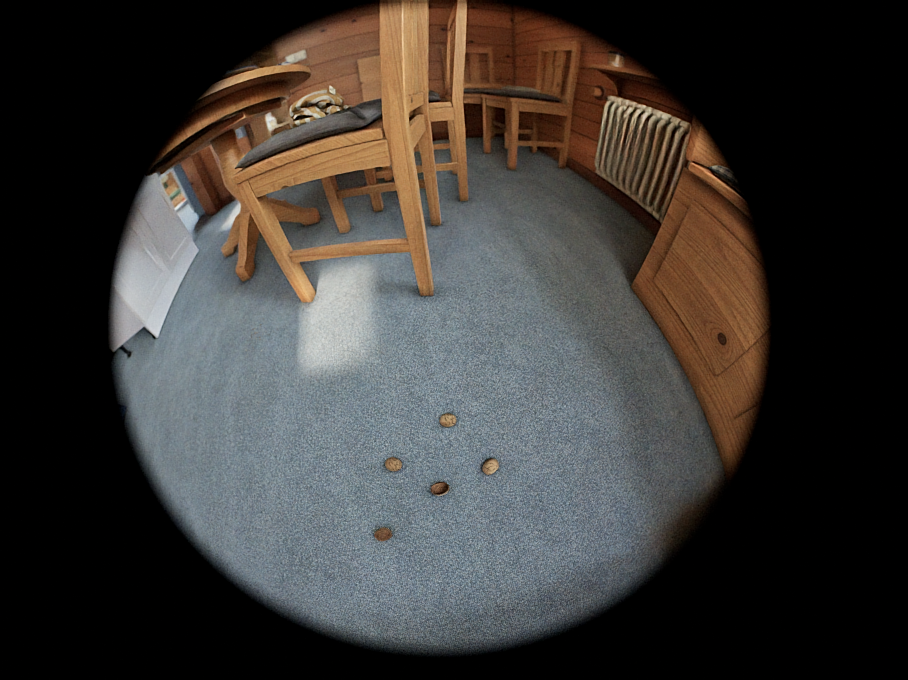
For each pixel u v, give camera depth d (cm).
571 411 47.2
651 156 59.9
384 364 57.8
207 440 45.7
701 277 37.7
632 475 36.4
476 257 78.1
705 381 39.5
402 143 37.3
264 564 28.6
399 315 66.2
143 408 49.7
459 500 39.3
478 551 32.9
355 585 28.6
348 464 44.3
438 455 44.8
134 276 57.4
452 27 51.9
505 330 60.9
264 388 55.4
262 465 43.2
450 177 121.6
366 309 68.5
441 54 120.2
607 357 53.5
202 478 38.9
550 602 23.9
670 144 55.8
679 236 41.6
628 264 73.1
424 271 62.3
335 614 23.7
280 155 36.4
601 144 84.4
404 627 22.9
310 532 35.0
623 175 80.2
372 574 30.4
